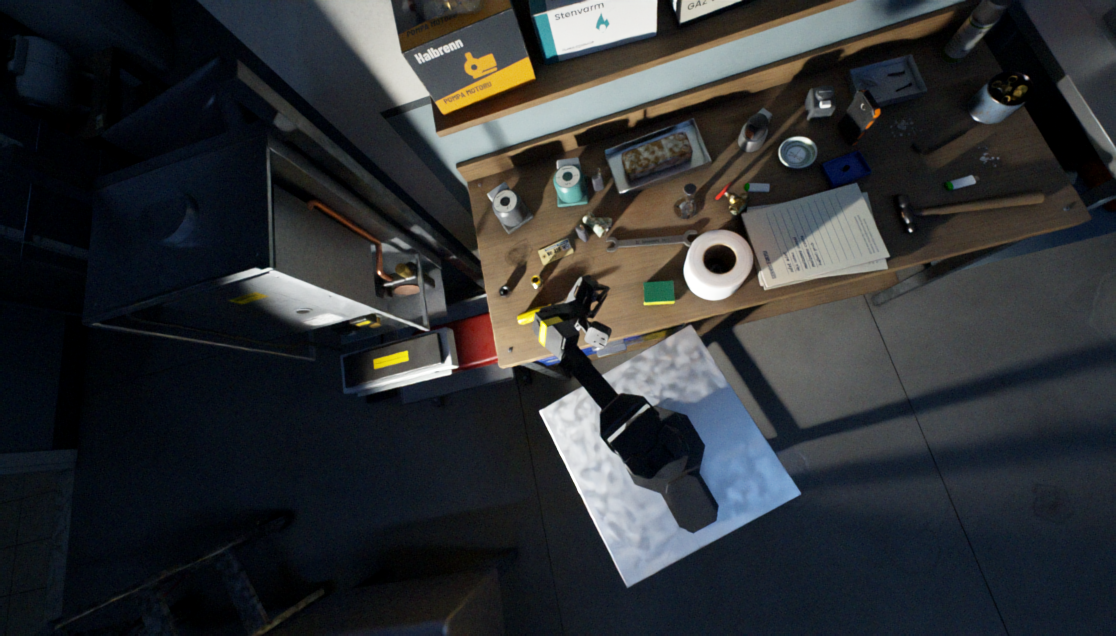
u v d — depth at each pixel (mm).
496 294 1255
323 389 2276
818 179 1154
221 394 2389
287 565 2093
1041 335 1723
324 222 1031
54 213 2176
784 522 1742
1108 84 1053
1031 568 1564
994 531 1608
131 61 2821
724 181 1203
